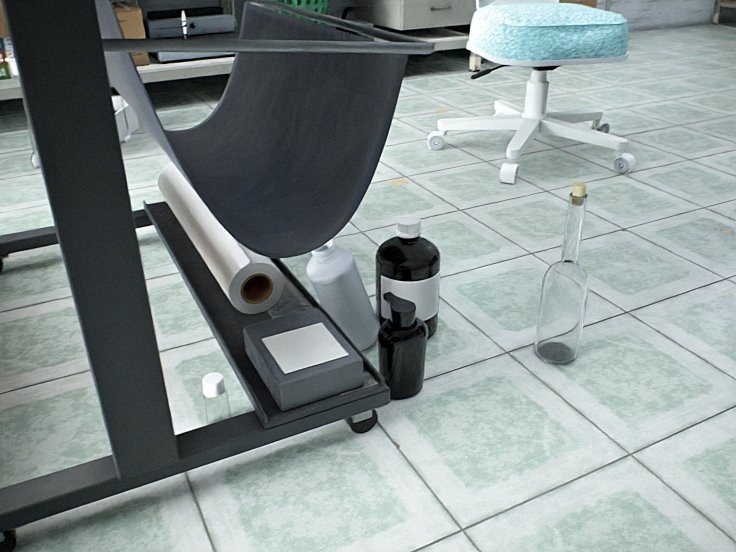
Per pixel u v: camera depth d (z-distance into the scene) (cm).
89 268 72.0
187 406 110.5
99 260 72.1
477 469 97.0
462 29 368.7
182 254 140.1
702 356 120.7
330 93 109.5
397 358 106.5
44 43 61.2
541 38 187.2
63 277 151.1
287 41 77.3
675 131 245.6
